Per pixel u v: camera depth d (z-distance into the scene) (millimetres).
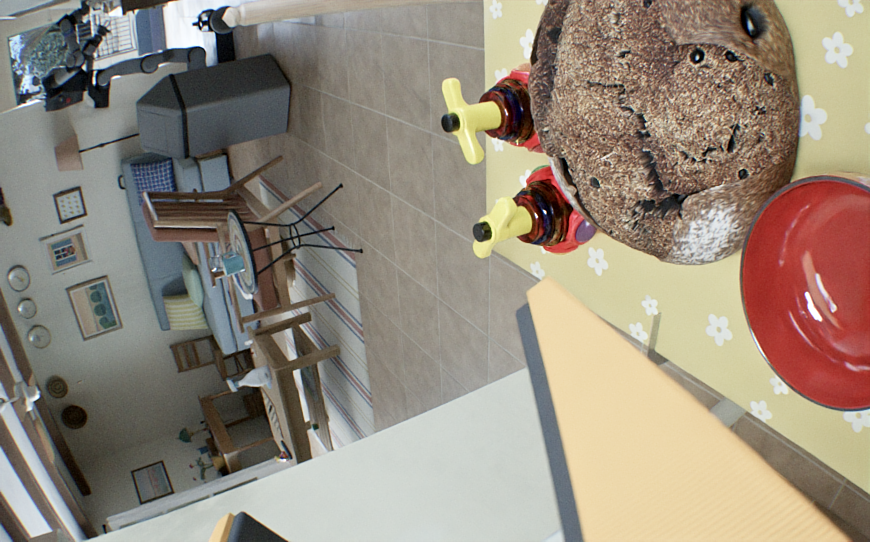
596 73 333
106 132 5022
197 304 5461
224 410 6999
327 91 2807
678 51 292
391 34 2160
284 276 3305
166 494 5835
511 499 1272
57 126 4711
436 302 2489
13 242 4857
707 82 280
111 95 4903
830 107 289
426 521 1229
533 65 400
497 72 549
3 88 5522
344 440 4384
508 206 444
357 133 2655
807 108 304
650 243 369
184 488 5956
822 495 1126
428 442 1439
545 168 494
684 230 336
